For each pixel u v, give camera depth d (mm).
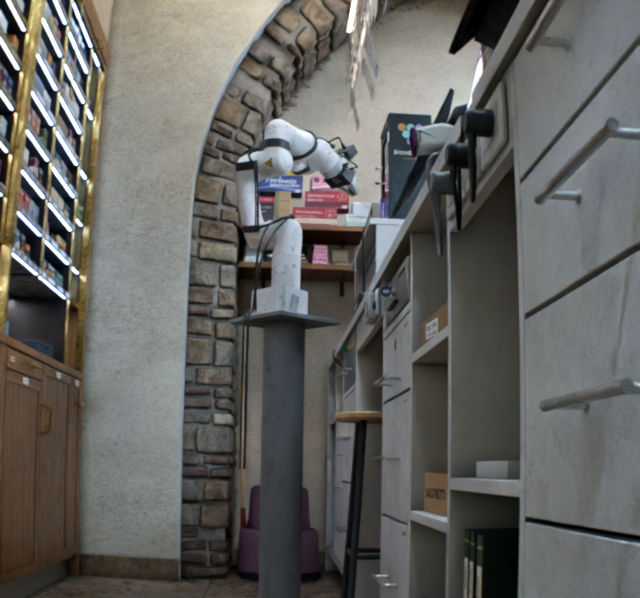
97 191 3983
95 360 3849
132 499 3753
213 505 3897
